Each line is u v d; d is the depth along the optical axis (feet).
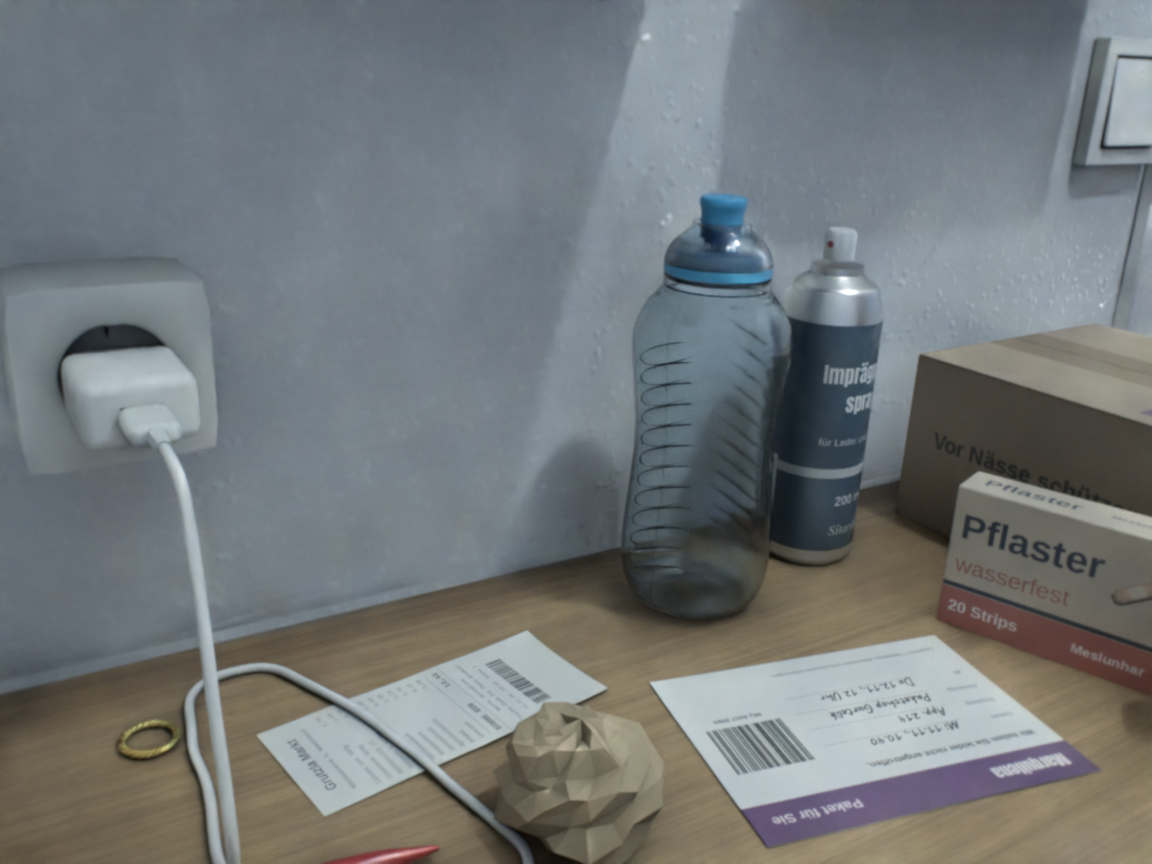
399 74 1.484
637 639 1.629
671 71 1.714
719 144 1.808
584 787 1.128
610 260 1.764
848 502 1.861
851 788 1.313
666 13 1.676
